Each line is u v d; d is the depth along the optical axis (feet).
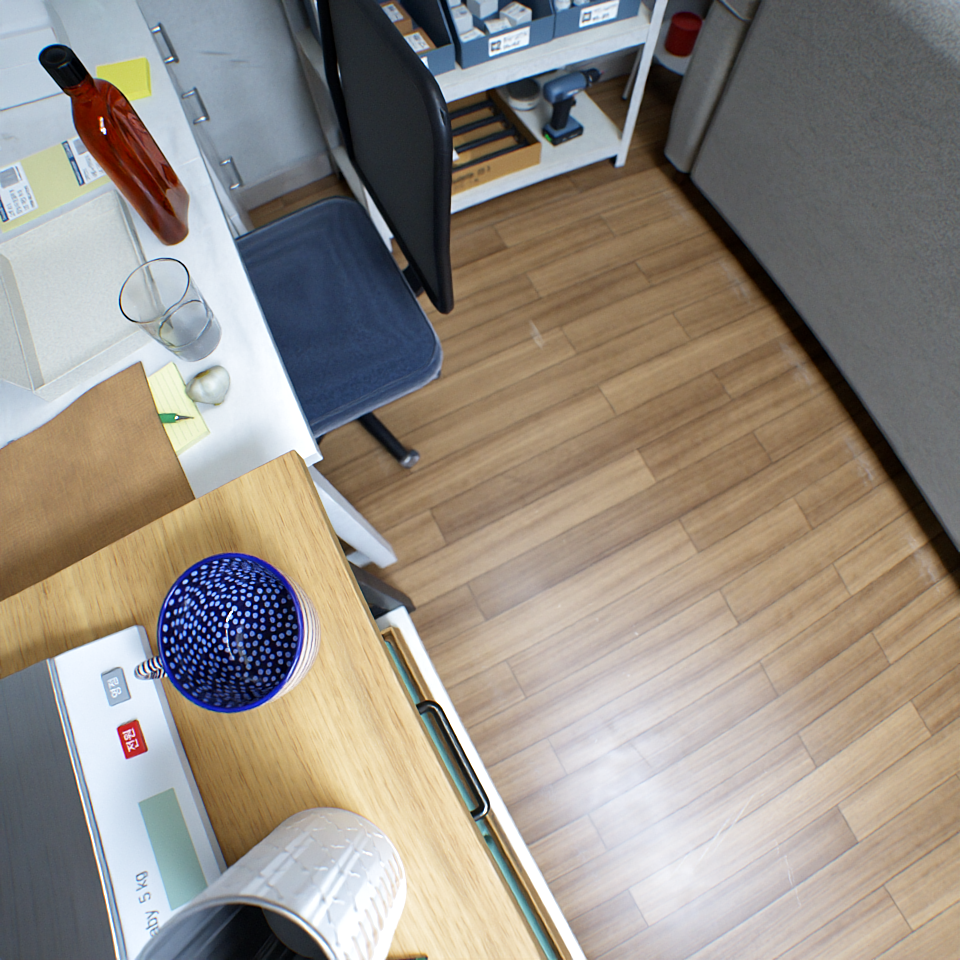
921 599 4.038
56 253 2.109
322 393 2.897
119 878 1.064
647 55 4.031
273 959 1.046
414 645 3.421
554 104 4.540
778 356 4.630
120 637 1.243
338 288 3.067
